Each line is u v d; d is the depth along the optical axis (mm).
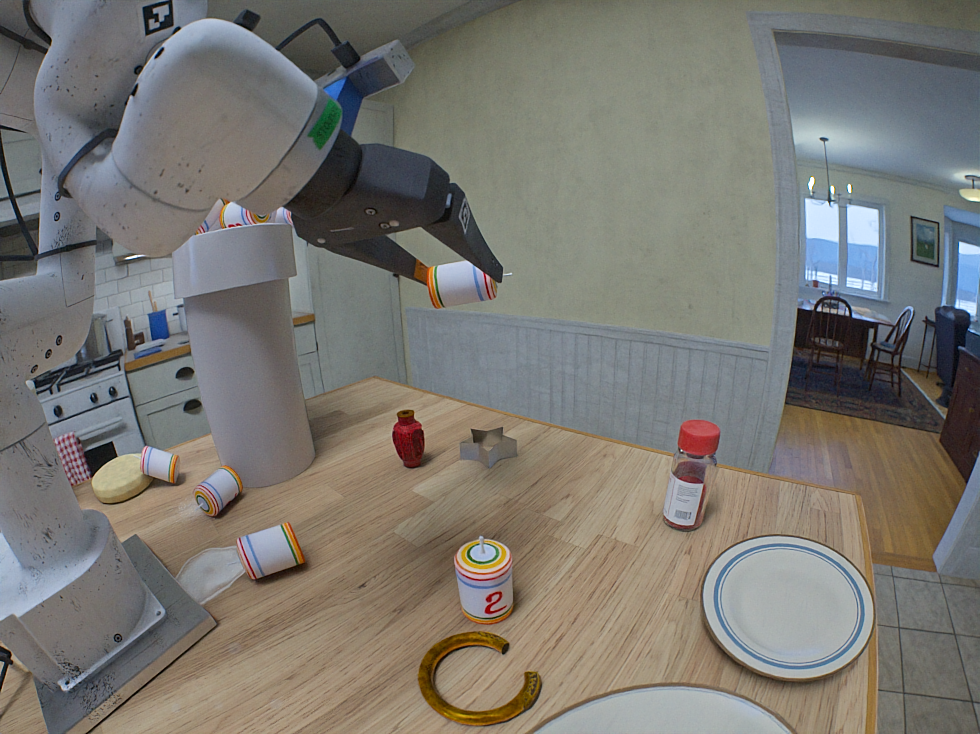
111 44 70
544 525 375
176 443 1413
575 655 227
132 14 67
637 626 245
